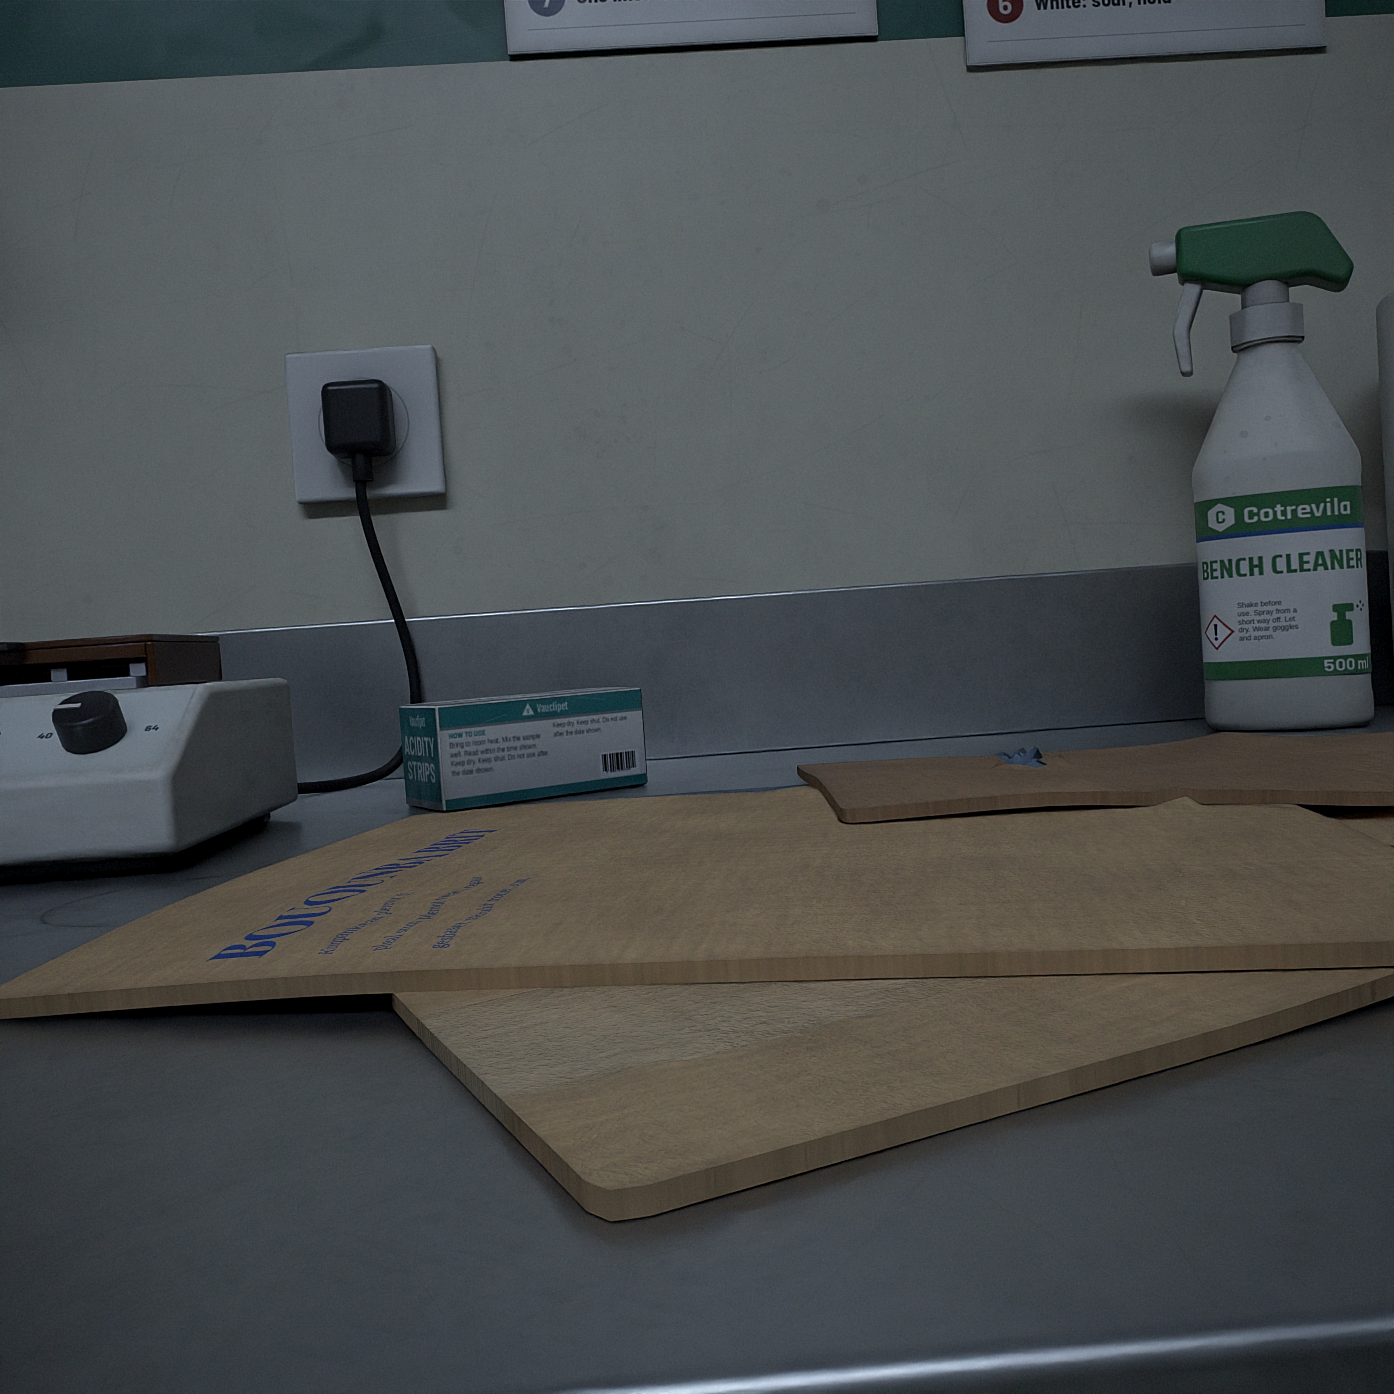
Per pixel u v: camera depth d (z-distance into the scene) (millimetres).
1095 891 239
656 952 224
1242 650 626
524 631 707
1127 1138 153
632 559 725
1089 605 720
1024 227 728
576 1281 128
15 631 712
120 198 707
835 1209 140
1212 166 732
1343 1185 137
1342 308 738
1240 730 631
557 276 718
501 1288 127
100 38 704
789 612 713
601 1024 201
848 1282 124
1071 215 729
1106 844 285
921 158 725
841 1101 162
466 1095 185
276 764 529
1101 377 733
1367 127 735
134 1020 239
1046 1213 135
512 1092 174
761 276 723
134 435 712
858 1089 165
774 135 721
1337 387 739
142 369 711
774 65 719
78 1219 151
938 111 724
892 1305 119
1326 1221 129
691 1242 134
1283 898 225
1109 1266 123
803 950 218
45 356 708
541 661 708
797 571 729
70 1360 120
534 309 718
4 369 707
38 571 712
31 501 710
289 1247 140
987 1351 111
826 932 227
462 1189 152
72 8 702
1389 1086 163
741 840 326
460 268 716
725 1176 145
